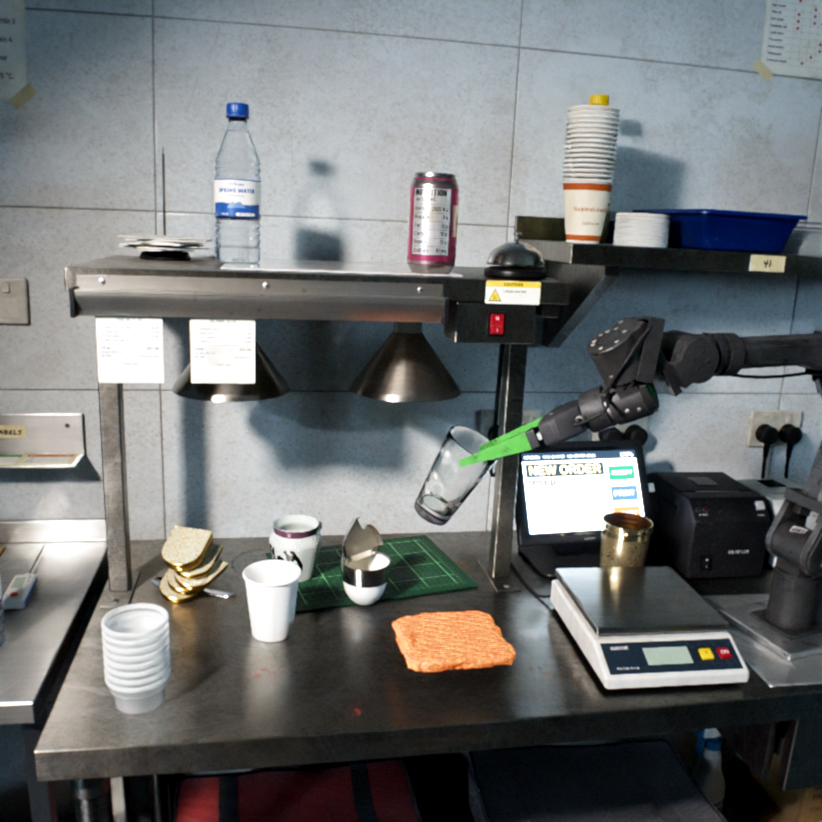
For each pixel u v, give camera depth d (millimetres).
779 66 1396
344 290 984
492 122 1331
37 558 1262
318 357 1373
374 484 1447
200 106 1242
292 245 1320
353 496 1446
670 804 1327
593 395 985
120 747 837
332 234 1327
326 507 1441
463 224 1366
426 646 970
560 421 974
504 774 1390
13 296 1247
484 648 971
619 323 966
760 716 989
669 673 988
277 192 1295
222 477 1392
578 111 1144
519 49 1311
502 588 1251
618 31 1332
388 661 1033
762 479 1477
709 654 1012
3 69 1175
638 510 1352
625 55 1344
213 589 1210
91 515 1366
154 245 1123
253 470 1400
